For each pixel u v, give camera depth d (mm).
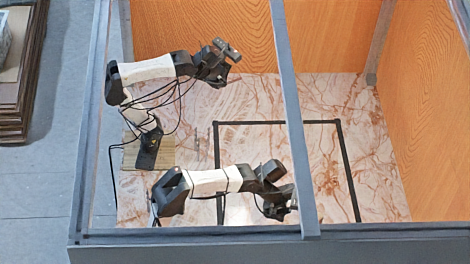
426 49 2255
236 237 1386
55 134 3595
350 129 2683
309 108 2747
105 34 1767
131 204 2408
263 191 2094
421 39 2301
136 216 2377
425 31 2263
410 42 2412
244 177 2010
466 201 1950
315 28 2696
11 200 3313
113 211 3297
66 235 3199
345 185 2504
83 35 4106
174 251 1384
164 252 1385
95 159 1508
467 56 1932
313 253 1419
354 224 1419
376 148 2626
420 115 2319
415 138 2372
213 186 1975
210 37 2703
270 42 2740
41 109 3705
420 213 2330
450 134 2061
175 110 2709
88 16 4222
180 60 2241
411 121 2411
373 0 2604
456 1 1921
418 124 2340
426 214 2273
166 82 2807
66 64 3939
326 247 1403
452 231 1418
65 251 3144
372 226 1418
